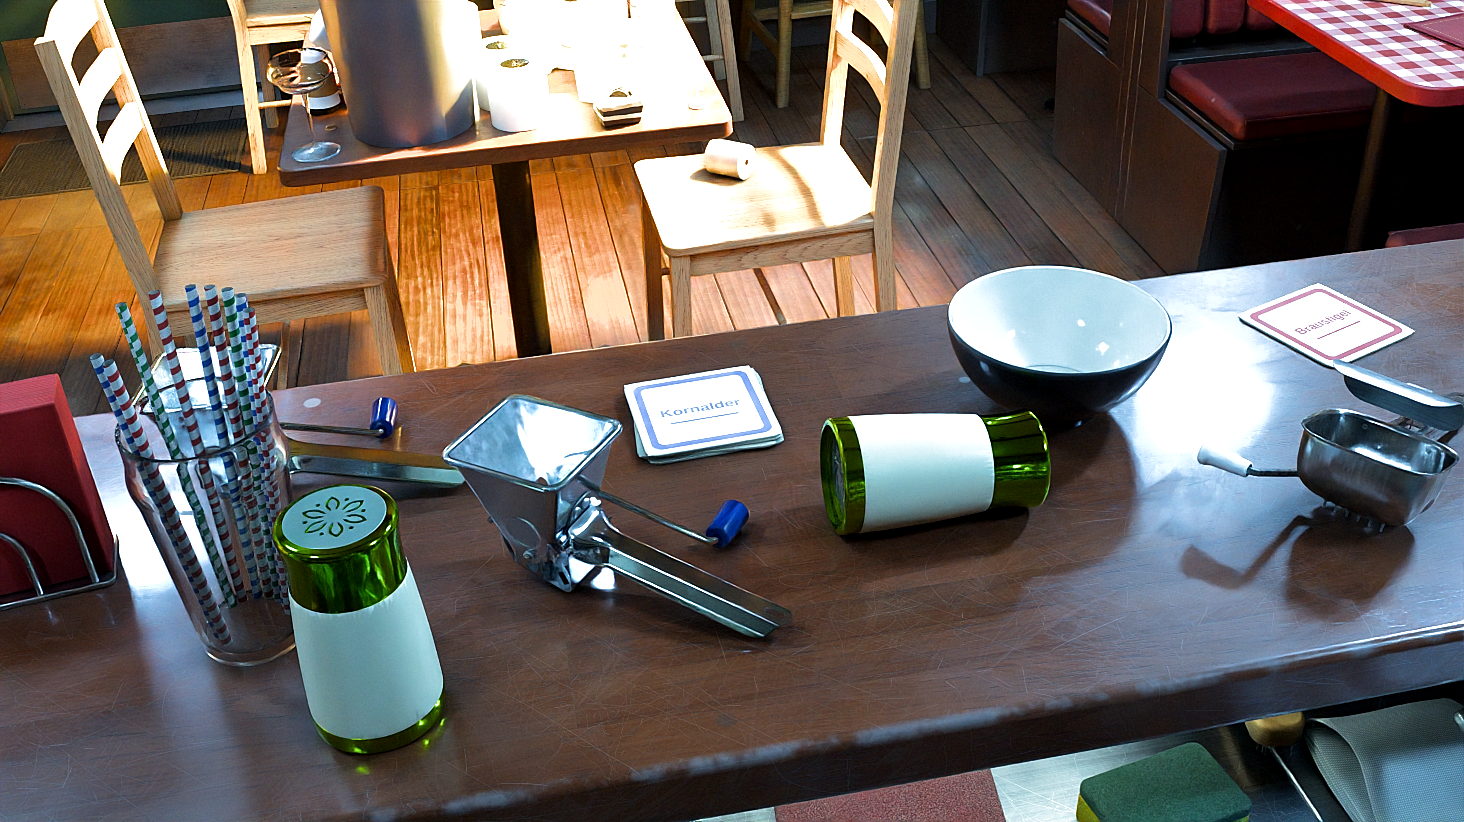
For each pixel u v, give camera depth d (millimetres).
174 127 4525
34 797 734
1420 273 1146
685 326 2768
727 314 3383
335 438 1005
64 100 2343
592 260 3642
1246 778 973
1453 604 815
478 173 4131
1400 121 2786
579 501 837
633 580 834
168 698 793
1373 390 878
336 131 2432
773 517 910
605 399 1034
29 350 3375
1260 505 901
